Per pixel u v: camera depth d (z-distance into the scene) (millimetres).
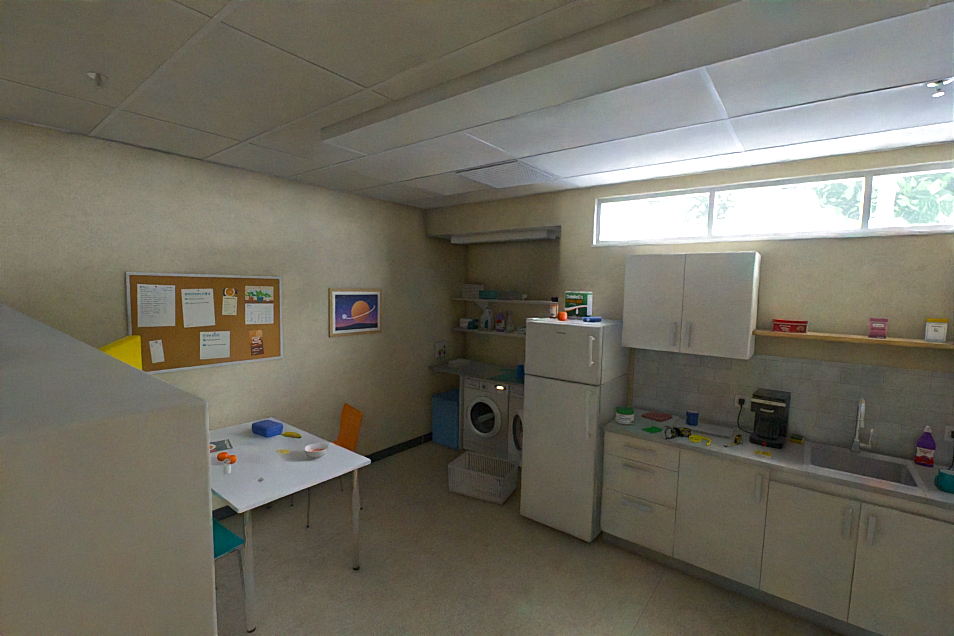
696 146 2496
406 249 4578
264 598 2468
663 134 2319
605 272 3522
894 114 1968
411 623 2315
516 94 1722
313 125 2304
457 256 5237
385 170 3193
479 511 3498
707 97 1859
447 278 5121
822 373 2676
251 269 3329
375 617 2351
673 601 2521
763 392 2699
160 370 2884
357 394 4205
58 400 164
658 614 2417
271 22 1388
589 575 2740
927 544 2011
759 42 1314
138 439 152
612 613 2419
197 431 167
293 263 3596
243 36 1471
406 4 1287
